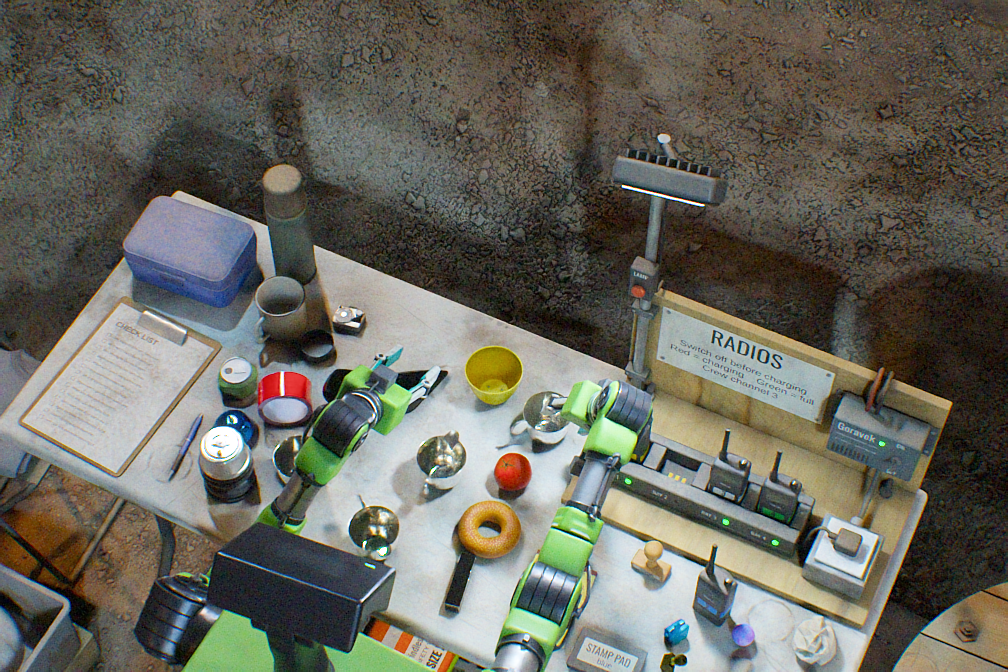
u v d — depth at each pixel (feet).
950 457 11.342
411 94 11.760
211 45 12.271
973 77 9.742
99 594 11.697
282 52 12.078
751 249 11.228
